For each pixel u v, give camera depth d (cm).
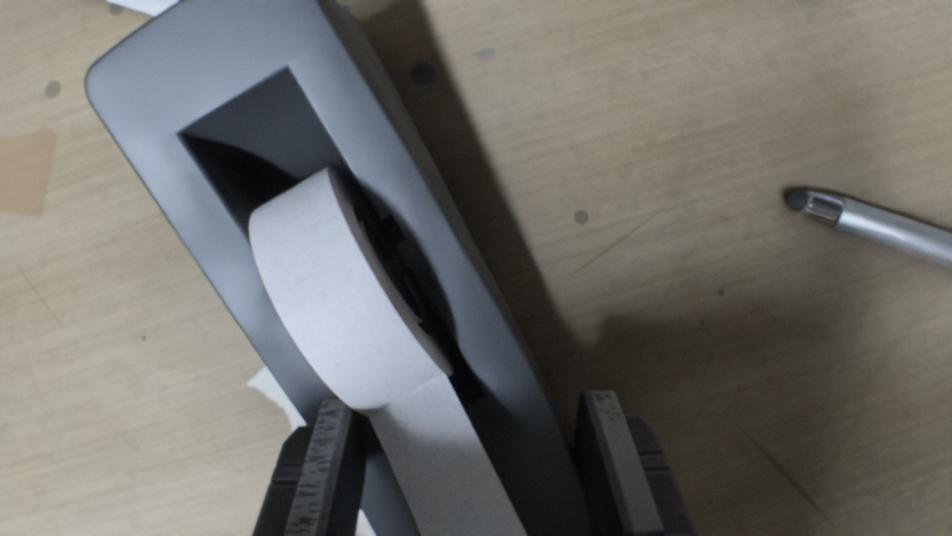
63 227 17.4
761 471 16.1
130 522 16.7
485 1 17.3
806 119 16.7
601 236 16.7
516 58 17.1
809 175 16.6
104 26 17.7
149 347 17.0
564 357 16.5
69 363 17.1
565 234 16.7
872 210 15.5
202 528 16.6
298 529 8.9
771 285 16.4
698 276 16.5
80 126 17.6
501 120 17.0
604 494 10.1
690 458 16.2
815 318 16.3
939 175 16.4
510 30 17.2
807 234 16.5
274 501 9.9
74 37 17.8
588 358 16.5
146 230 17.3
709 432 16.2
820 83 16.7
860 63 16.7
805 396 16.2
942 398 16.0
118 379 17.0
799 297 16.4
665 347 16.4
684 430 16.3
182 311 17.0
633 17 17.1
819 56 16.8
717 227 16.6
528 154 16.9
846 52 16.7
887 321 16.2
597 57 17.0
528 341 16.6
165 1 16.9
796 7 16.9
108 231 17.3
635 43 17.0
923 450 15.9
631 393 16.4
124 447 16.9
